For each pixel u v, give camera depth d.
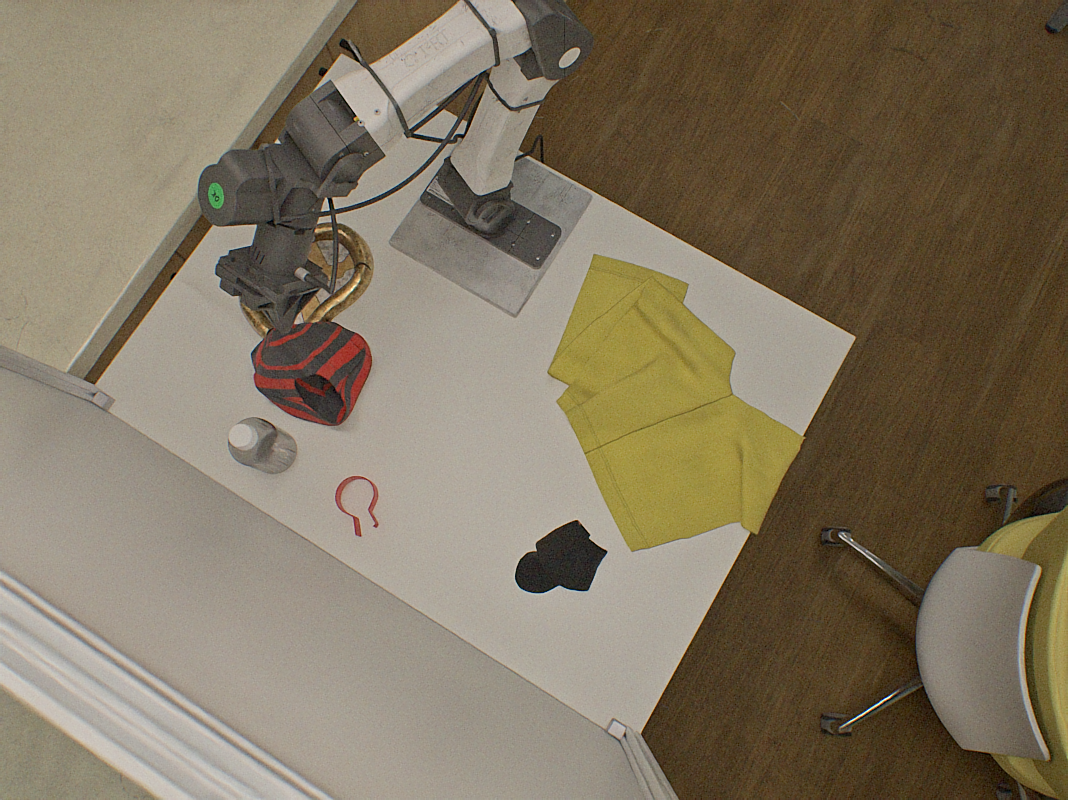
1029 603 1.134
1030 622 1.153
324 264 1.193
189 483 0.966
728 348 1.157
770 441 1.132
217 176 0.771
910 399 2.056
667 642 1.082
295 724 0.406
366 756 0.423
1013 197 2.177
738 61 2.268
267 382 1.064
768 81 2.254
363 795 0.370
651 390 1.129
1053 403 2.053
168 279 1.299
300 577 0.809
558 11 0.794
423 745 0.504
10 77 1.251
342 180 0.807
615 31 2.290
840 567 1.965
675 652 1.079
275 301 0.850
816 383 1.159
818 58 2.270
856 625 1.936
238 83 1.247
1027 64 2.266
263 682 0.438
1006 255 2.141
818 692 1.903
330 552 1.109
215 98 1.241
